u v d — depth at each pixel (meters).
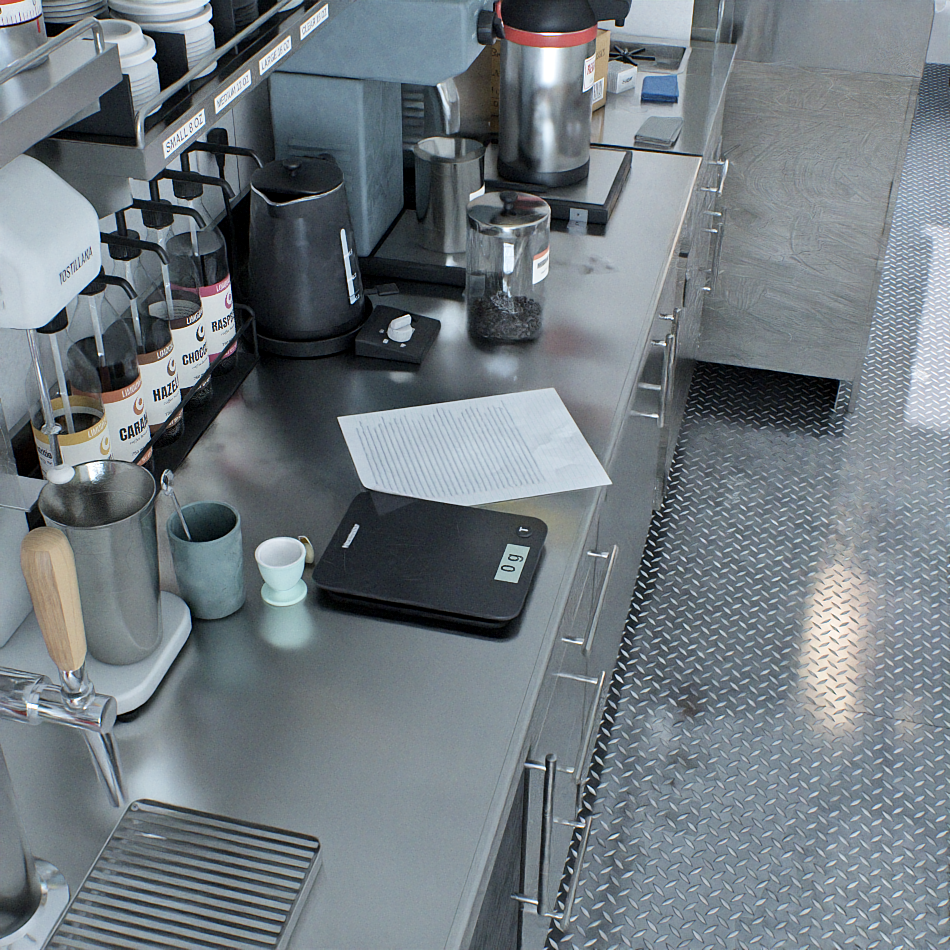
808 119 2.971
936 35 5.056
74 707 0.876
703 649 2.653
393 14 1.736
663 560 2.878
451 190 1.906
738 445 3.234
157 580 1.239
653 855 2.244
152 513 1.192
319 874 1.103
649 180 2.256
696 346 3.214
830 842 2.267
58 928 1.037
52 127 0.981
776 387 3.450
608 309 1.889
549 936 2.114
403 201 2.082
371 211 1.932
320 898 1.084
